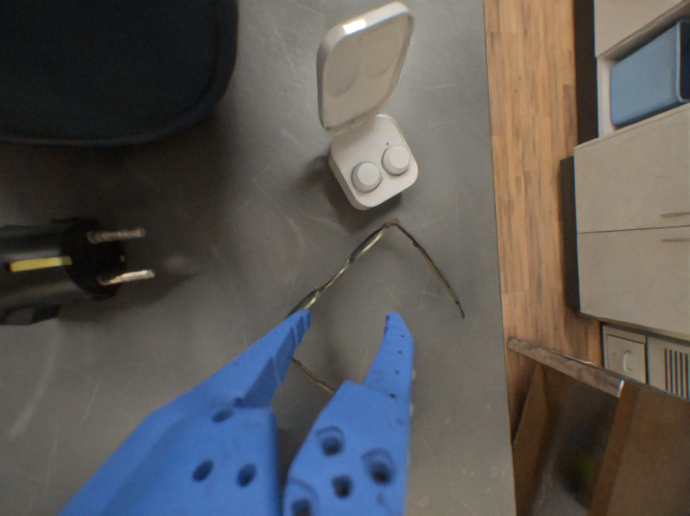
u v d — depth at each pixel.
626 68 1.020
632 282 0.940
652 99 0.957
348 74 0.109
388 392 0.066
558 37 1.149
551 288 1.202
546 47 1.134
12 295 0.091
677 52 0.883
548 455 1.018
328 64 0.096
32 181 0.117
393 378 0.071
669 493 0.766
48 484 0.124
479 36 0.175
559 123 1.172
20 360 0.119
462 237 0.178
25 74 0.072
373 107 0.138
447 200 0.174
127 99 0.090
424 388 0.175
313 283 0.153
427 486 0.179
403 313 0.169
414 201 0.168
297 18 0.144
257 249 0.144
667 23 0.917
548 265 1.191
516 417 1.179
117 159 0.125
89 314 0.125
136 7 0.060
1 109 0.085
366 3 0.154
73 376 0.124
